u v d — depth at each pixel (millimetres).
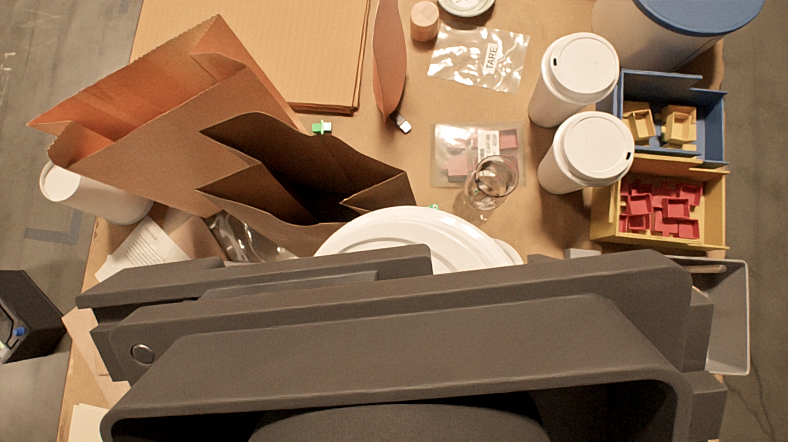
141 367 74
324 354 58
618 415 65
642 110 523
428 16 561
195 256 575
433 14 561
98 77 1642
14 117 1652
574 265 65
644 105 539
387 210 143
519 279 64
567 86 438
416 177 571
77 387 569
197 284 86
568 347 51
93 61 1655
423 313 65
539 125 563
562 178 467
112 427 55
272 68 590
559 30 583
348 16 591
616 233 466
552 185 515
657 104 553
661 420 51
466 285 65
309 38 592
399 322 64
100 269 588
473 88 582
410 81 591
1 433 1471
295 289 80
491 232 552
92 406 562
